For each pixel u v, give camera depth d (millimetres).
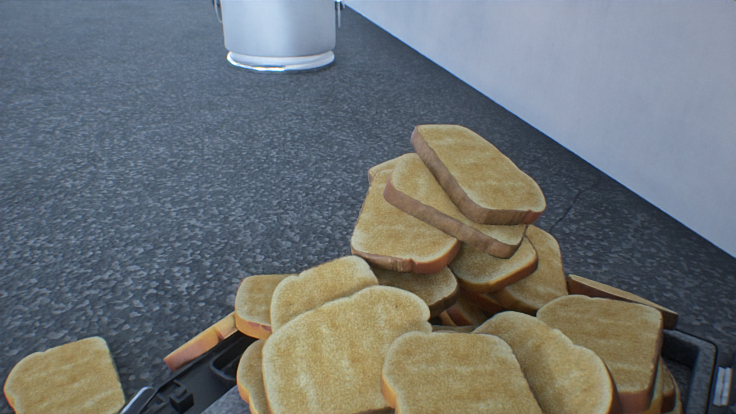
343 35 2100
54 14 2388
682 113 779
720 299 633
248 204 818
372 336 364
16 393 464
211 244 714
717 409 415
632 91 874
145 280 639
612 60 913
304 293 398
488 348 343
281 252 701
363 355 356
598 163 973
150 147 1014
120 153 985
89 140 1039
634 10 853
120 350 534
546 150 1050
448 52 1605
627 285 654
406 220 439
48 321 570
